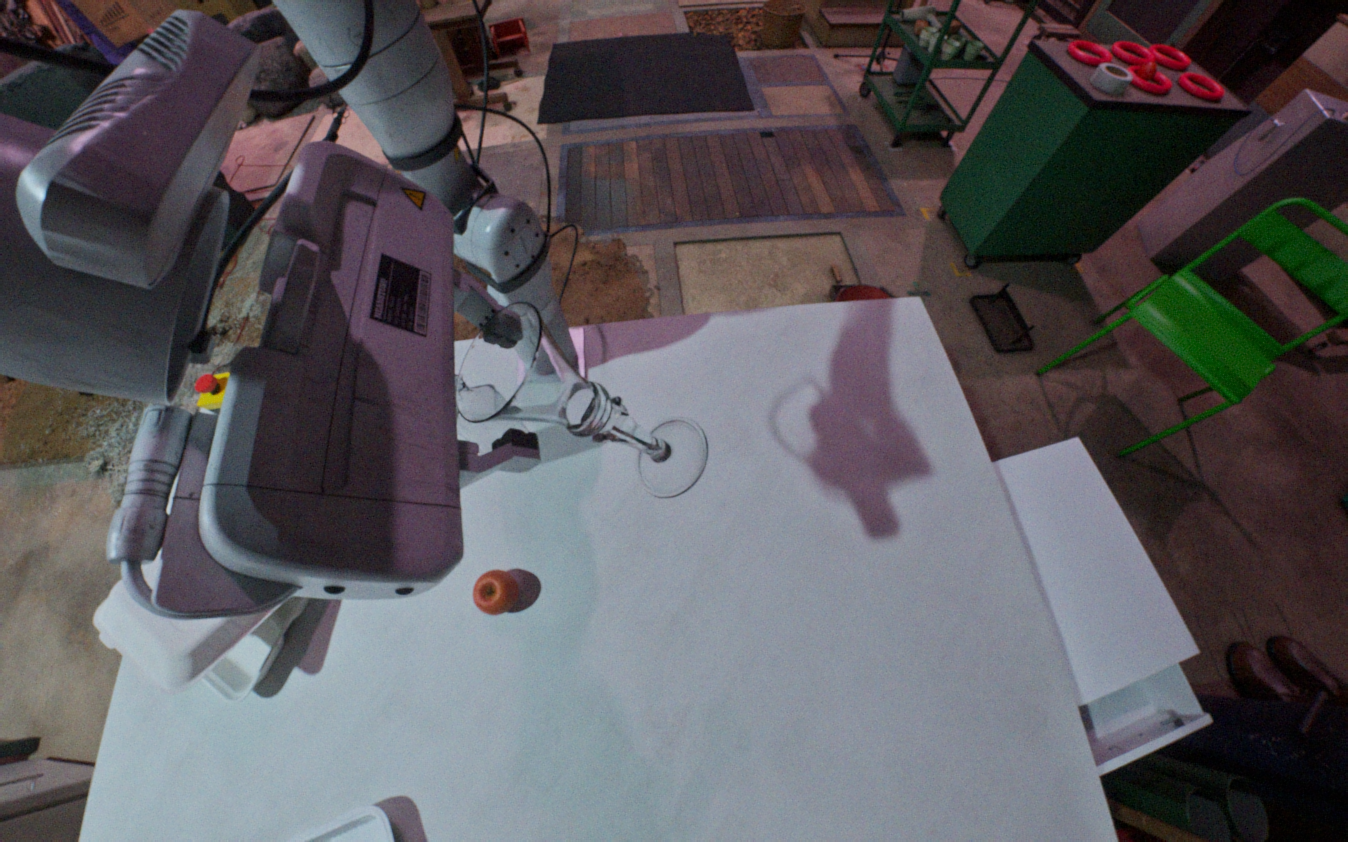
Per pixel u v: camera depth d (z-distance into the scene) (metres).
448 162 0.399
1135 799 0.887
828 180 2.246
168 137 0.069
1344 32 1.413
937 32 2.064
